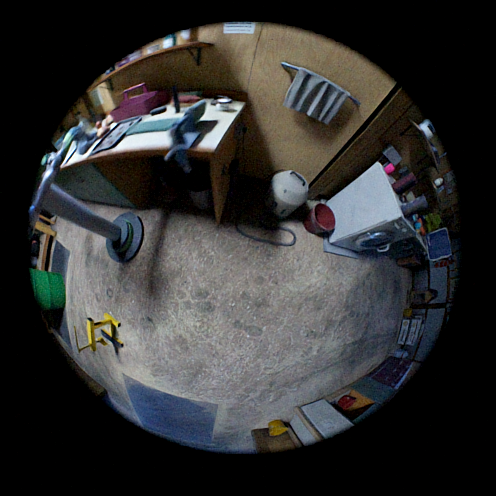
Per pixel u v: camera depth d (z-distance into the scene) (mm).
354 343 1017
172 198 1123
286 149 851
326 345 985
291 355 921
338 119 466
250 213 1249
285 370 859
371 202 724
